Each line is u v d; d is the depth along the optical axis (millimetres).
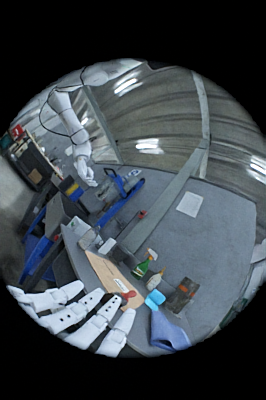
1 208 420
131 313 57
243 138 1034
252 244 371
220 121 1201
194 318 285
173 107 1848
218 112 1080
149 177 1370
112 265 447
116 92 2125
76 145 368
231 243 494
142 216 929
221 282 370
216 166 2434
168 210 919
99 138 5417
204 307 313
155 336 85
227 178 2354
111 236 957
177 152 3177
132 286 360
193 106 1437
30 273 338
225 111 895
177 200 952
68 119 262
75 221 460
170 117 2102
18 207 794
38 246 365
